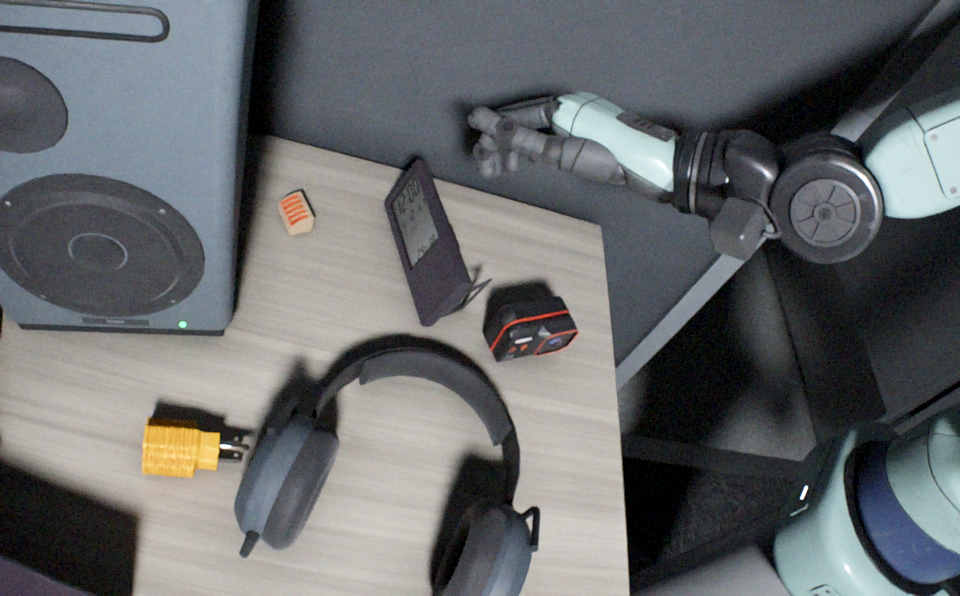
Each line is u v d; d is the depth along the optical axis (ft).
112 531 1.136
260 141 1.943
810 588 1.653
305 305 1.639
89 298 1.226
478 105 1.928
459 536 1.317
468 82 1.861
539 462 1.593
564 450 1.640
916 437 1.583
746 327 6.048
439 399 1.609
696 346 5.631
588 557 1.472
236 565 1.193
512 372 1.737
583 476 1.610
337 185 1.939
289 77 1.854
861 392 5.024
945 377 4.201
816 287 5.934
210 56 0.855
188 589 1.128
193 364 1.427
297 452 1.139
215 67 0.873
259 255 1.682
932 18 1.517
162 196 1.059
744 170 1.210
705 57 1.739
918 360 4.497
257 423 1.400
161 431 1.205
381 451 1.468
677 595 2.414
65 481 1.155
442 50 1.774
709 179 1.257
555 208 2.267
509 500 1.359
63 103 0.842
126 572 1.100
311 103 1.933
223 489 1.279
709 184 1.260
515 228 2.090
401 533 1.362
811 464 1.960
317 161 1.973
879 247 5.189
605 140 1.332
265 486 1.086
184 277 1.239
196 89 0.896
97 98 0.859
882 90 1.729
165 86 0.877
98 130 0.907
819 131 1.910
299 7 1.663
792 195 1.168
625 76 1.814
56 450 1.184
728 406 5.318
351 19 1.695
